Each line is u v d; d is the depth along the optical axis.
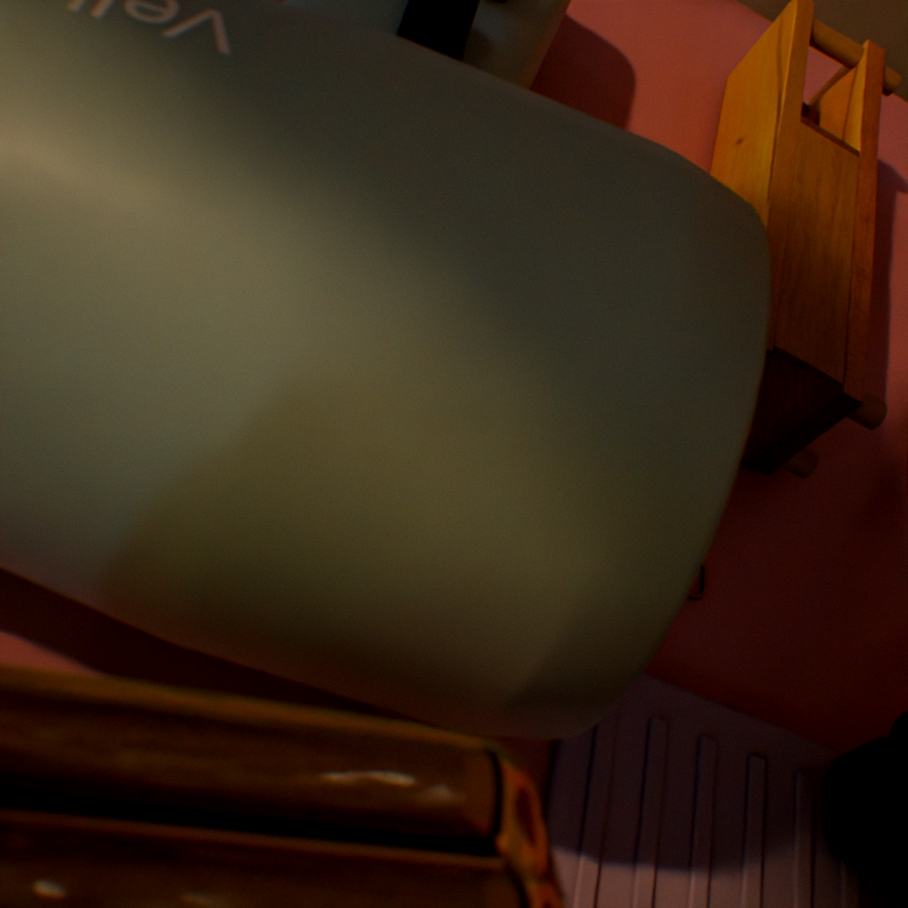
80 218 0.144
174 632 0.167
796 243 0.275
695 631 0.253
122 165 0.146
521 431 0.151
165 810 0.089
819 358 0.259
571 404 0.152
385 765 0.096
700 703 0.241
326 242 0.148
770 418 0.267
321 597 0.156
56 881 0.078
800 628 0.266
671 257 0.162
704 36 0.363
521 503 0.152
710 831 0.226
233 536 0.151
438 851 0.096
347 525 0.151
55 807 0.085
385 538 0.152
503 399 0.150
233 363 0.145
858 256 0.283
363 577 0.154
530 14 0.252
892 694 0.268
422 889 0.089
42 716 0.087
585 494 0.153
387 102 0.159
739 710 0.245
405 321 0.149
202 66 0.154
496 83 0.177
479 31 0.237
